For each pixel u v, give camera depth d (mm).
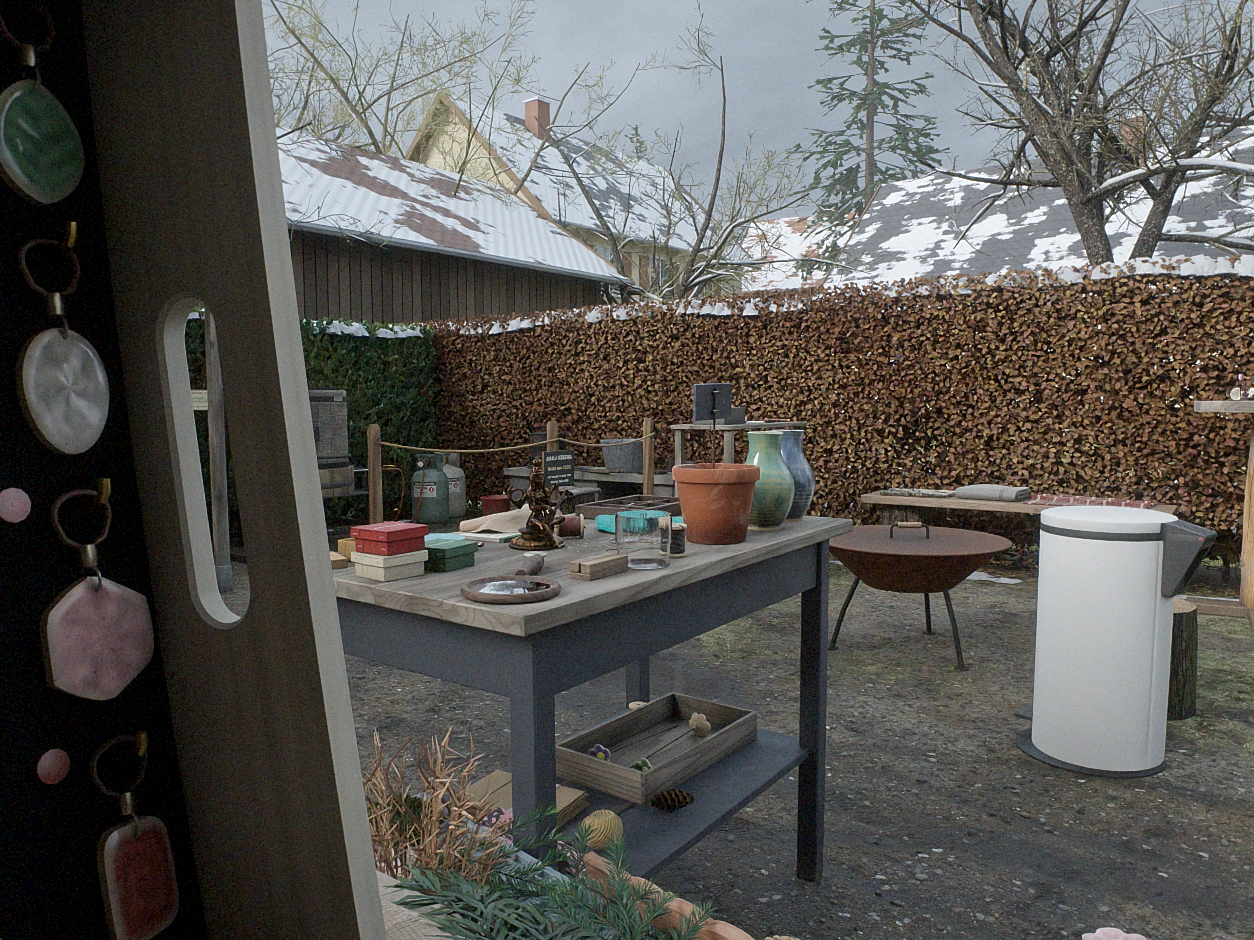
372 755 2509
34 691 225
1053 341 4937
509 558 1384
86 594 236
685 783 1646
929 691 3028
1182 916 1653
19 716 221
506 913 304
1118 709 2281
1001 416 5119
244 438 241
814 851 1818
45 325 238
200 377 6085
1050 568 2395
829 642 3669
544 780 1099
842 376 5676
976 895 1756
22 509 226
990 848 1945
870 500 5117
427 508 7027
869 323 5761
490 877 965
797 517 1784
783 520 1675
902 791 2248
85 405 242
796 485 1750
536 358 7257
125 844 237
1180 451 4606
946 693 3004
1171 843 1938
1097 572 2279
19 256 230
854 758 2465
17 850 216
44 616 227
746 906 1736
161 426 254
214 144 238
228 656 250
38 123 236
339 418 5860
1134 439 4941
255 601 244
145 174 250
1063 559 2348
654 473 5935
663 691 3065
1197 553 2199
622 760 1744
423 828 610
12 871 214
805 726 1812
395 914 294
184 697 259
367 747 2568
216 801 257
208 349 4579
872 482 5645
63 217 246
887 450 5753
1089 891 1756
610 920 802
